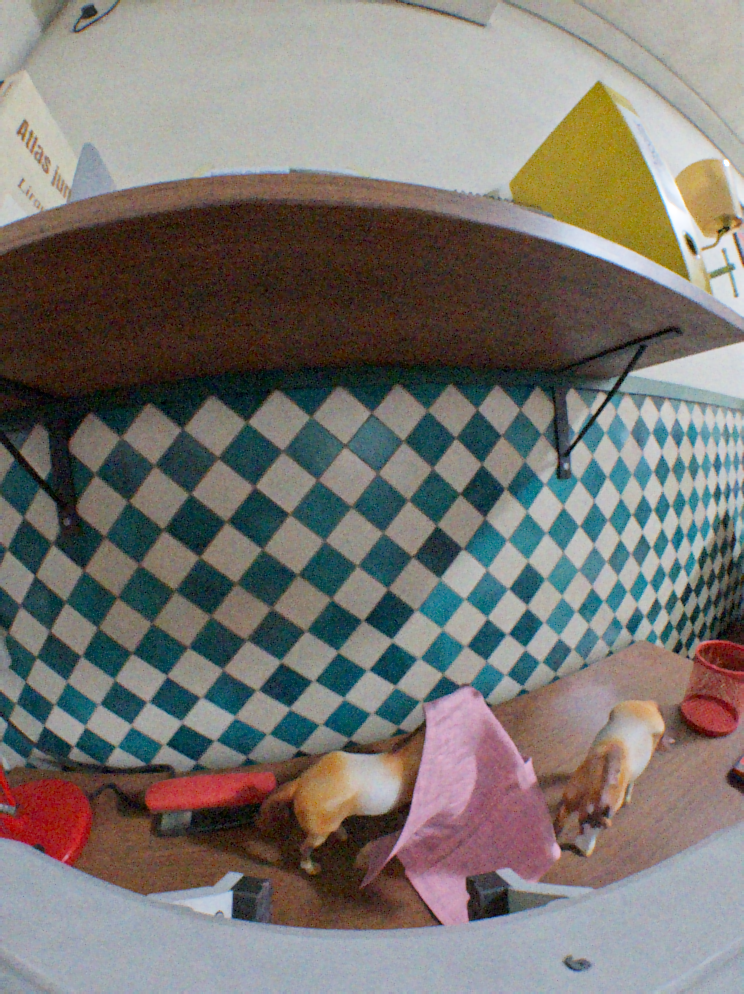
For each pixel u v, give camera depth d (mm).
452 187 337
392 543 362
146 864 194
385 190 113
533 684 431
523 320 233
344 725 371
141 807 256
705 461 494
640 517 451
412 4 274
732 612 596
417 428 356
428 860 206
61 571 288
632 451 435
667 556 481
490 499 383
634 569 459
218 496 318
